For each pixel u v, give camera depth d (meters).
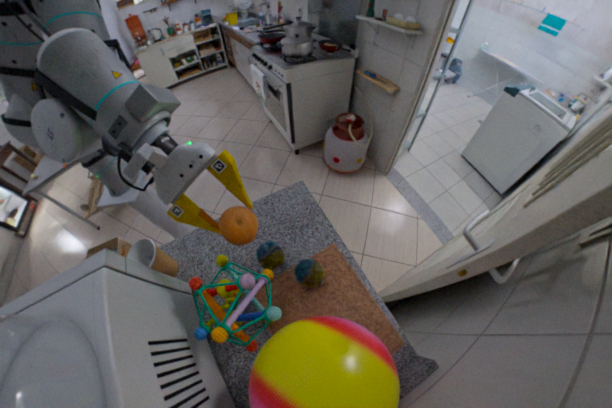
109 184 0.533
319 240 0.500
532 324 0.190
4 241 1.096
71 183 1.828
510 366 0.161
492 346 0.223
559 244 0.281
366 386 0.170
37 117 0.141
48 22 0.135
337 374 0.178
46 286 0.165
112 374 0.125
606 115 0.274
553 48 1.456
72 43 0.123
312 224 0.523
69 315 0.149
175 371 0.213
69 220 1.513
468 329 0.327
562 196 0.183
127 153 0.178
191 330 0.321
